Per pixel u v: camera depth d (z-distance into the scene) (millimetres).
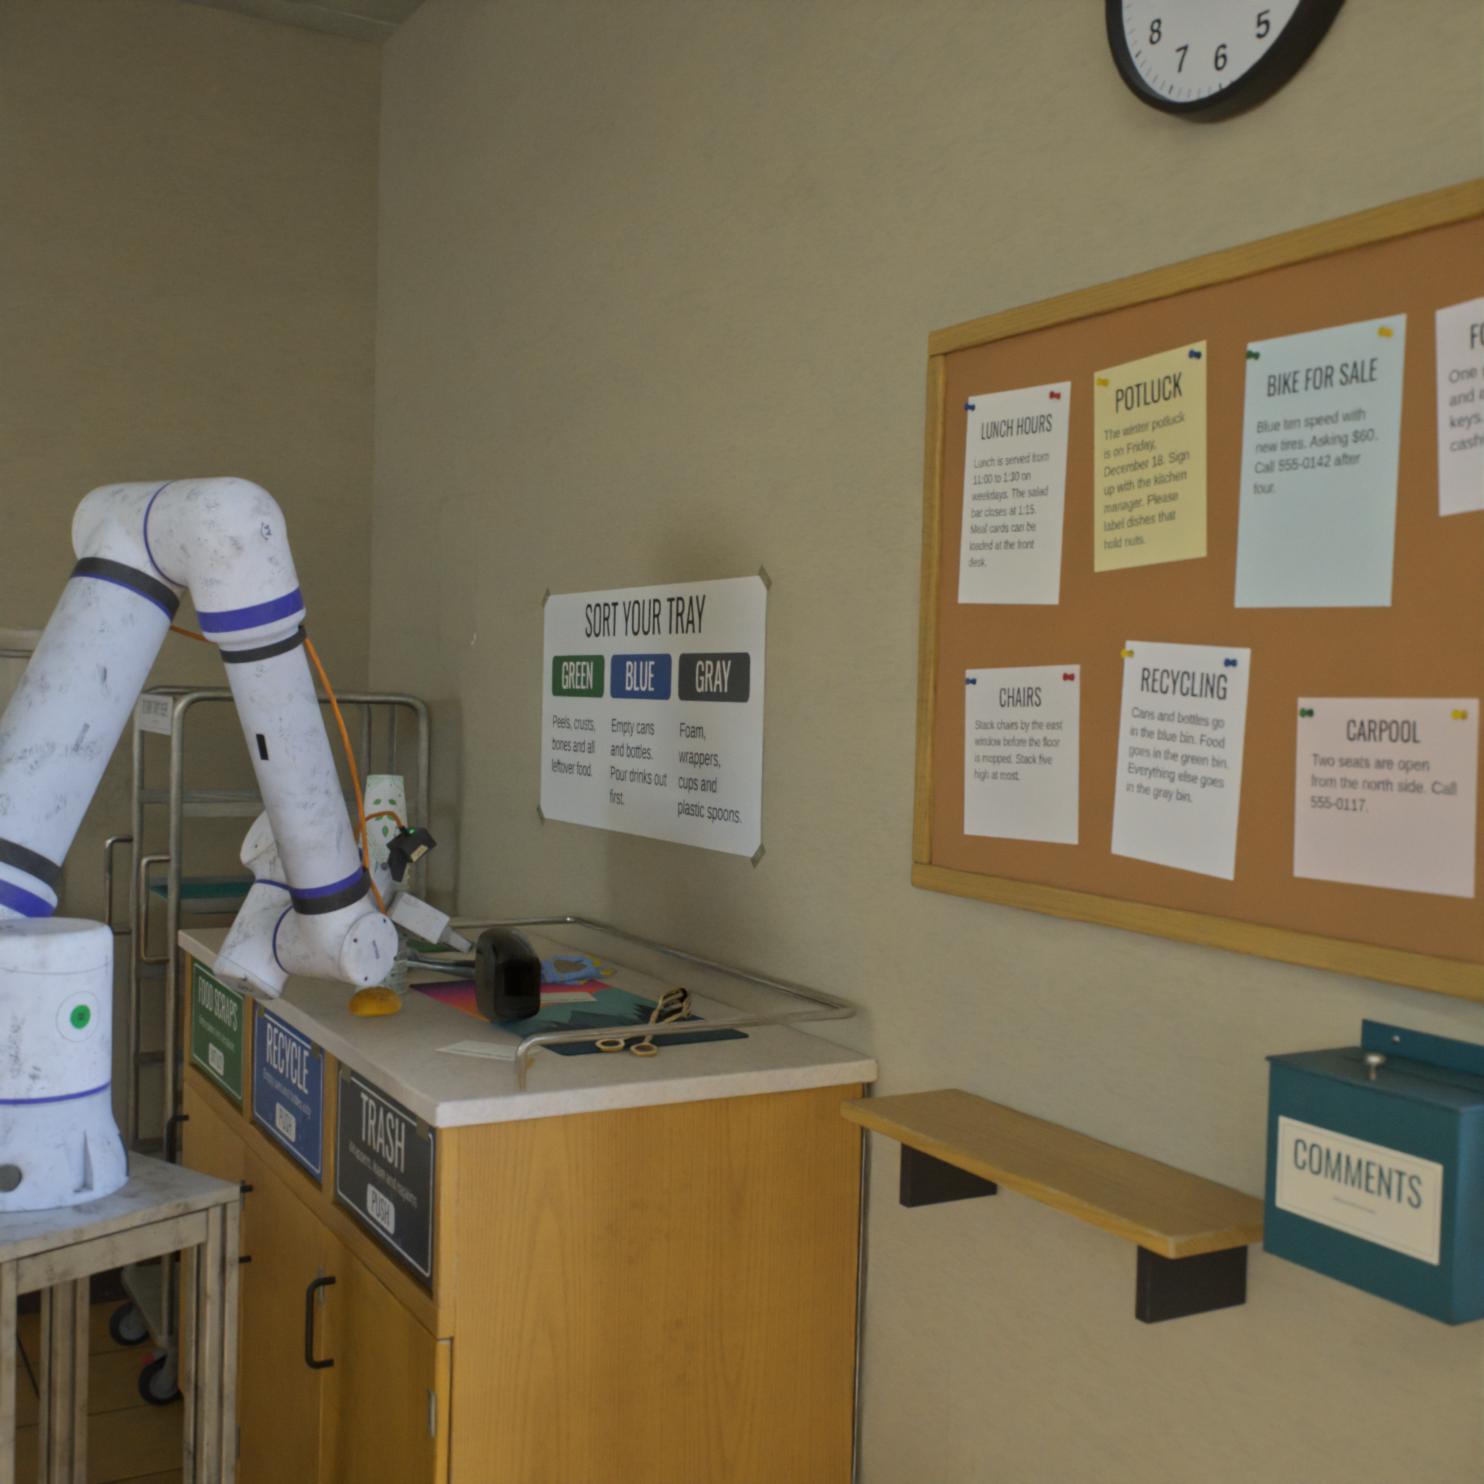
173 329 3988
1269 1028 1690
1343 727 1597
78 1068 1833
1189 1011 1786
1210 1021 1759
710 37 2720
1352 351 1590
